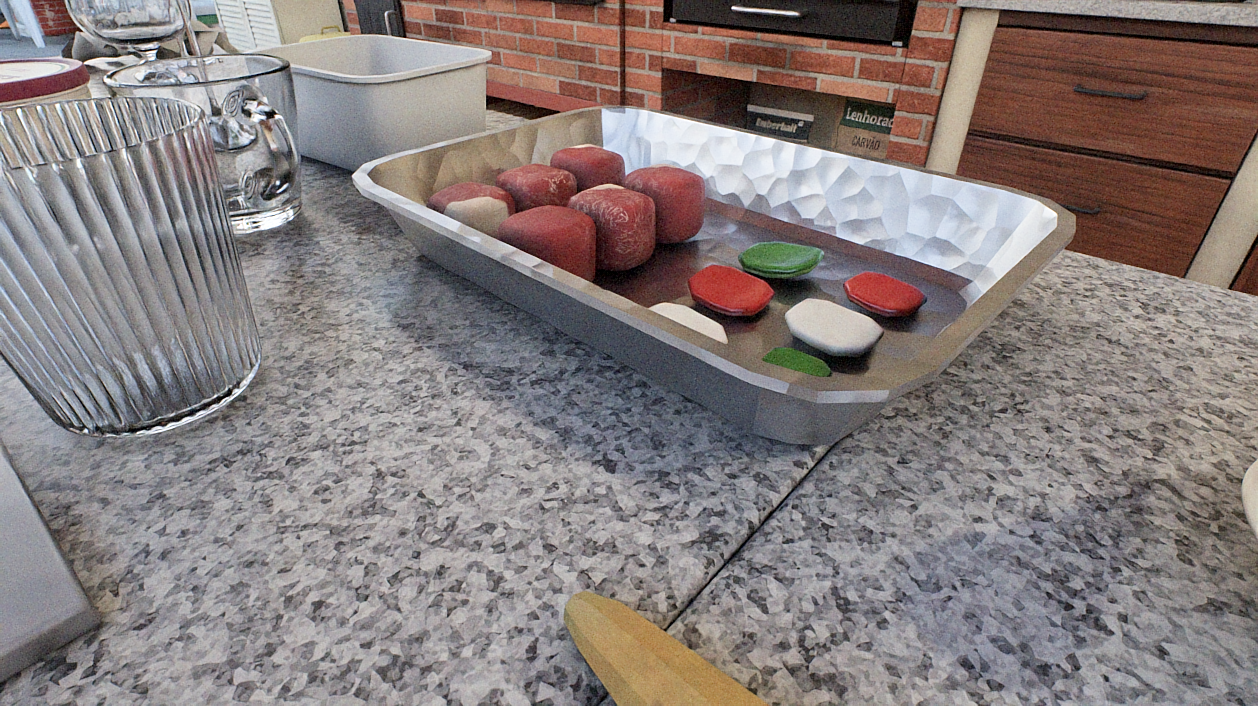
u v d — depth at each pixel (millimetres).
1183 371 266
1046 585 183
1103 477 217
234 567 190
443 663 165
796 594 181
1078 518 202
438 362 276
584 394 257
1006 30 1483
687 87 2257
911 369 189
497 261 282
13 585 173
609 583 184
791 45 1815
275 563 191
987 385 259
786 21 1793
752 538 198
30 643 162
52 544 185
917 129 1693
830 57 1760
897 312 295
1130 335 289
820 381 185
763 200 392
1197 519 202
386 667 164
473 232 274
